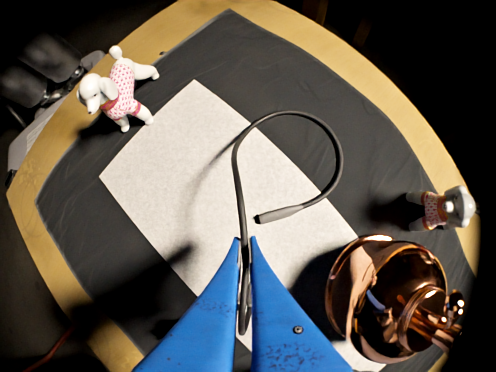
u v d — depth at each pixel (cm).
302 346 7.6
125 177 25.6
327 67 21.5
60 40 46.9
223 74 23.9
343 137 21.7
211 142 23.8
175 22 25.1
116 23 90.7
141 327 25.7
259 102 23.2
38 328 99.6
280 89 22.8
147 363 7.7
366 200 21.3
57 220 27.9
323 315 21.9
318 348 7.3
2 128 108.6
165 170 24.7
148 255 25.5
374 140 20.9
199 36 24.3
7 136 106.2
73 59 57.1
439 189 19.2
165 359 7.8
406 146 20.0
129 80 20.0
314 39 21.8
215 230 23.8
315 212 22.1
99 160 26.6
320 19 34.3
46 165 28.7
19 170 30.3
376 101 20.7
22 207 29.9
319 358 6.9
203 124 24.0
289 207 21.7
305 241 22.3
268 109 23.1
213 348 8.2
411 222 19.7
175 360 7.8
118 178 25.7
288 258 22.6
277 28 22.6
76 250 27.3
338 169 21.5
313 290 22.1
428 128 19.2
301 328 8.4
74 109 27.8
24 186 29.8
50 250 28.5
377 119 20.7
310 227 22.2
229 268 12.9
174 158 24.5
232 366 8.3
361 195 21.5
